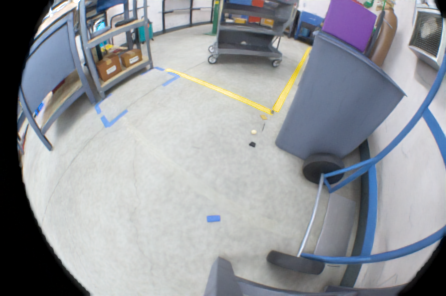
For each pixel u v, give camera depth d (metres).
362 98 0.355
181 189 0.511
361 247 0.313
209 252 0.362
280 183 0.597
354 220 0.468
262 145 0.728
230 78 1.138
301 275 0.306
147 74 1.058
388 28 0.422
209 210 0.476
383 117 0.338
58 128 0.443
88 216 0.264
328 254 0.359
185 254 0.336
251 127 0.801
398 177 0.341
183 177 0.548
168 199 0.469
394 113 0.513
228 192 0.540
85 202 0.299
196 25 2.879
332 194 0.568
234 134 0.749
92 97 0.666
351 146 0.489
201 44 1.735
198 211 0.465
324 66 0.369
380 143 0.588
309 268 0.213
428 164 0.174
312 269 0.210
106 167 0.466
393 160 0.422
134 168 0.515
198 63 1.277
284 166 0.660
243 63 1.397
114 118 0.674
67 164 0.351
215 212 0.475
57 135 0.406
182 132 0.704
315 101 0.464
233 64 1.345
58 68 0.258
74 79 0.571
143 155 0.570
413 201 0.186
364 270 0.187
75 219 0.200
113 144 0.560
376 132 0.667
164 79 1.021
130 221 0.355
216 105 0.883
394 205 0.286
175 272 0.271
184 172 0.564
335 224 0.459
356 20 0.532
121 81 0.953
